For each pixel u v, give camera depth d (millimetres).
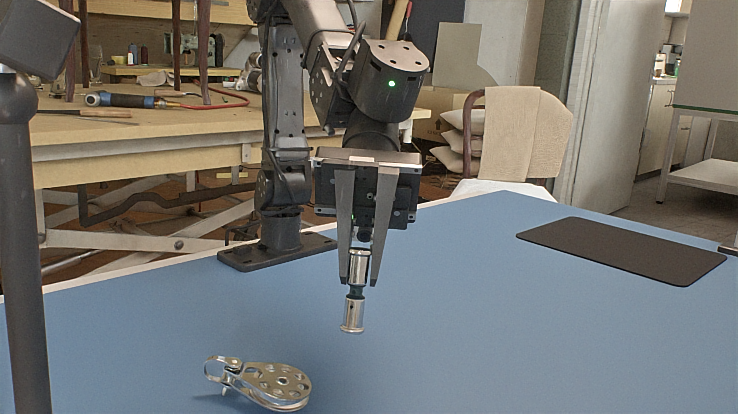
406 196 570
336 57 695
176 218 2673
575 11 3374
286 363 632
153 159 1645
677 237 1177
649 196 4865
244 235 2451
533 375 641
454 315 771
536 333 737
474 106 2756
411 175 569
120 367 604
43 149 1419
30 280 314
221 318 721
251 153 1876
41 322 325
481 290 856
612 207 4220
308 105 2249
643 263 1004
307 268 894
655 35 4088
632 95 4016
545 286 887
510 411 575
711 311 838
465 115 2758
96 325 684
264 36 828
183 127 1623
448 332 724
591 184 3823
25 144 298
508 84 3775
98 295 760
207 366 616
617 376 651
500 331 736
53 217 2277
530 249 1047
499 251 1026
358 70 613
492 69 3837
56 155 1443
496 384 619
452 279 889
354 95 621
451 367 646
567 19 3366
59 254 2354
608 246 1081
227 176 4543
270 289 812
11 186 298
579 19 3399
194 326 697
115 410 537
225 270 866
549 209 1321
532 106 2696
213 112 1886
